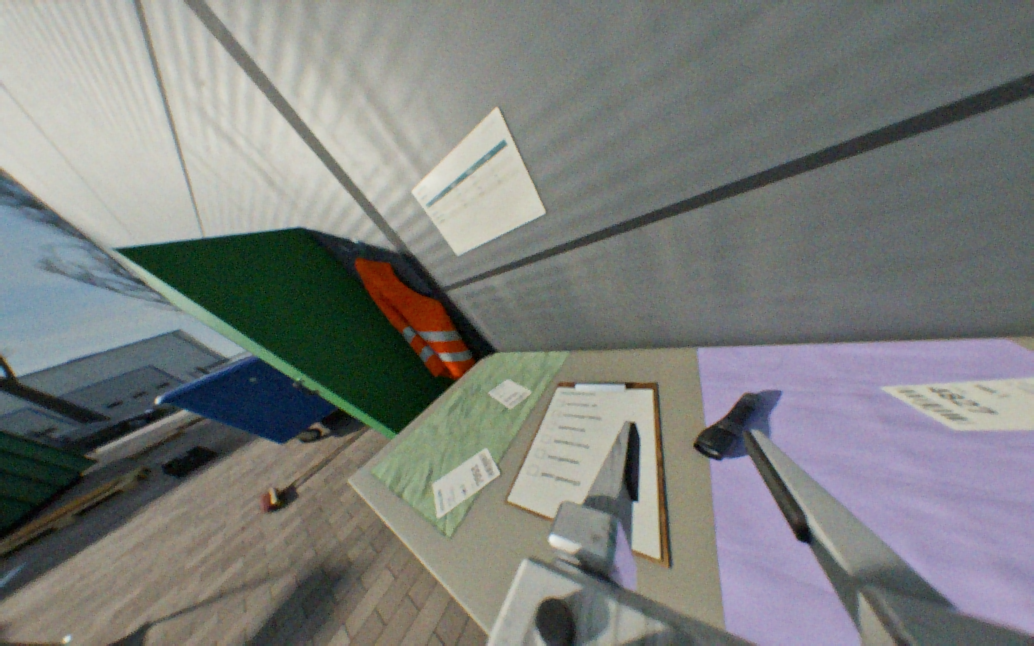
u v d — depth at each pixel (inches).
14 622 66.49
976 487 8.35
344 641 34.96
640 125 12.64
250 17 17.06
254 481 89.28
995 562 6.98
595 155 14.36
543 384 24.22
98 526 104.54
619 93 12.14
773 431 12.38
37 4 25.19
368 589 40.21
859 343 15.21
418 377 46.00
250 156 28.28
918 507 8.42
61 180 79.10
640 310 20.75
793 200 12.24
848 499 9.22
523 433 18.99
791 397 13.63
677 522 10.51
